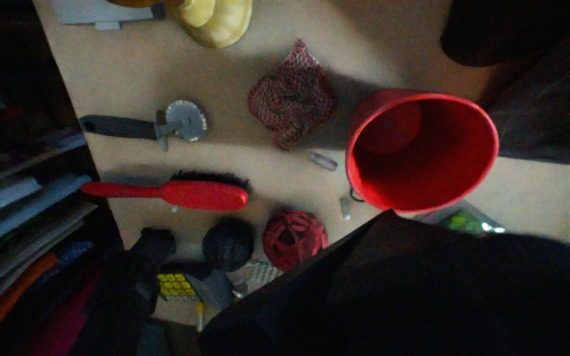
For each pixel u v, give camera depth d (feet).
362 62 0.790
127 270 1.087
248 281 1.508
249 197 1.165
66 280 3.878
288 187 1.096
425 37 0.728
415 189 0.732
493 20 0.615
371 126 0.864
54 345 3.892
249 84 0.890
